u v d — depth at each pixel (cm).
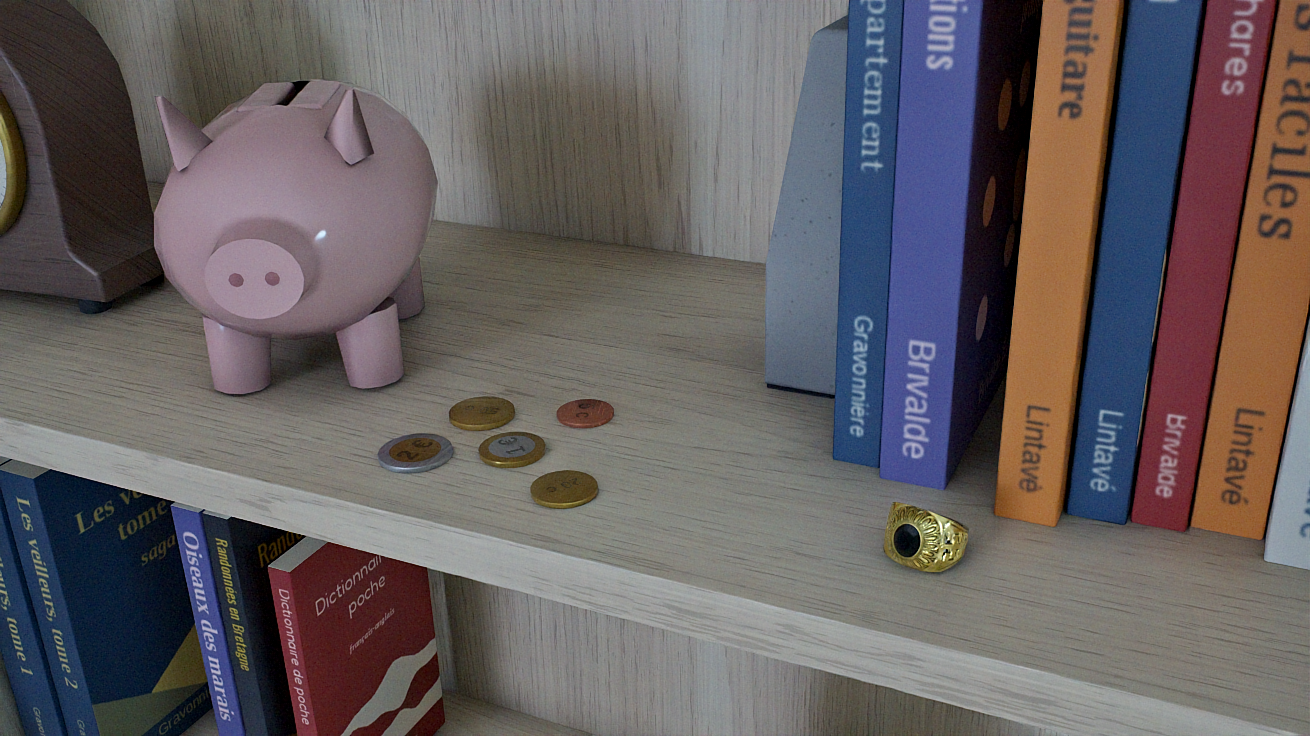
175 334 55.6
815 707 71.1
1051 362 37.6
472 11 63.2
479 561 40.7
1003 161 42.0
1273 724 31.4
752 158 59.9
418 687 77.3
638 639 74.8
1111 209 36.1
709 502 41.6
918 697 67.8
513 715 81.3
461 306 57.7
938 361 40.1
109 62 57.8
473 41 63.9
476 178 67.0
